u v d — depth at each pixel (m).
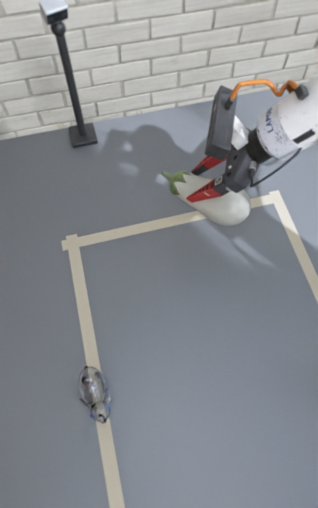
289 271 0.804
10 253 0.817
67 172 0.908
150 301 0.774
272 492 0.635
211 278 0.796
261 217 0.860
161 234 0.839
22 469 0.647
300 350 0.735
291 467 0.651
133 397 0.697
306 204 0.875
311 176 0.908
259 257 0.818
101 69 1.433
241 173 0.606
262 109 0.998
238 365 0.722
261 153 0.596
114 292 0.782
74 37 1.302
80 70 1.420
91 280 0.793
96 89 1.504
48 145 0.942
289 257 0.818
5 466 0.649
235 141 0.602
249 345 0.738
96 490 0.635
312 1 1.401
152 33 1.359
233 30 1.424
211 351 0.733
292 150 0.563
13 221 0.851
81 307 0.768
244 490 0.636
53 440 0.666
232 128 0.572
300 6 1.407
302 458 0.657
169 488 0.637
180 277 0.797
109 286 0.787
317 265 0.811
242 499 0.631
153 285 0.789
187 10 1.316
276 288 0.788
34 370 0.715
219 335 0.746
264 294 0.782
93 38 1.321
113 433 0.671
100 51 1.370
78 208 0.866
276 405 0.693
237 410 0.689
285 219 0.858
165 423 0.679
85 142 0.933
